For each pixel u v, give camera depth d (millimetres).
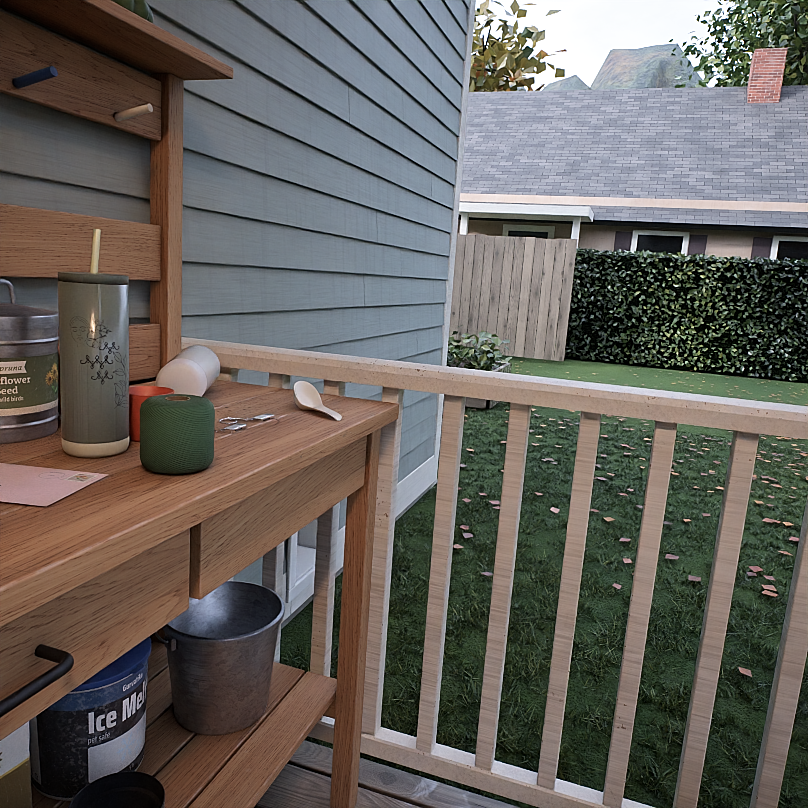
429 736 1369
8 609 474
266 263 1748
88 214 1179
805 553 1089
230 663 1145
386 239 2541
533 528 3047
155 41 1070
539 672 1953
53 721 988
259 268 1737
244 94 1570
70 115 1122
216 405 1116
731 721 1789
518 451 1220
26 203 1059
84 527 580
